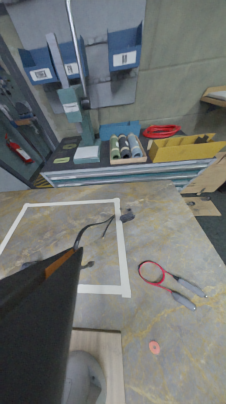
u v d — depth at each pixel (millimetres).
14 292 54
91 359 215
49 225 450
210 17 433
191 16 431
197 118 767
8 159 1585
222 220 1195
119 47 489
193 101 679
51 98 662
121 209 460
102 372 208
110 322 256
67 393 167
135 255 341
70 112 391
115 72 564
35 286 68
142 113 740
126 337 239
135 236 380
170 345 225
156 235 374
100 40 474
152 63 541
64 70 311
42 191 599
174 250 338
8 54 516
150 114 745
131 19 434
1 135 1503
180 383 198
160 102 684
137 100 675
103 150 656
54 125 814
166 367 210
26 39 476
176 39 479
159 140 492
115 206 474
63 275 68
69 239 400
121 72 564
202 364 207
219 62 537
